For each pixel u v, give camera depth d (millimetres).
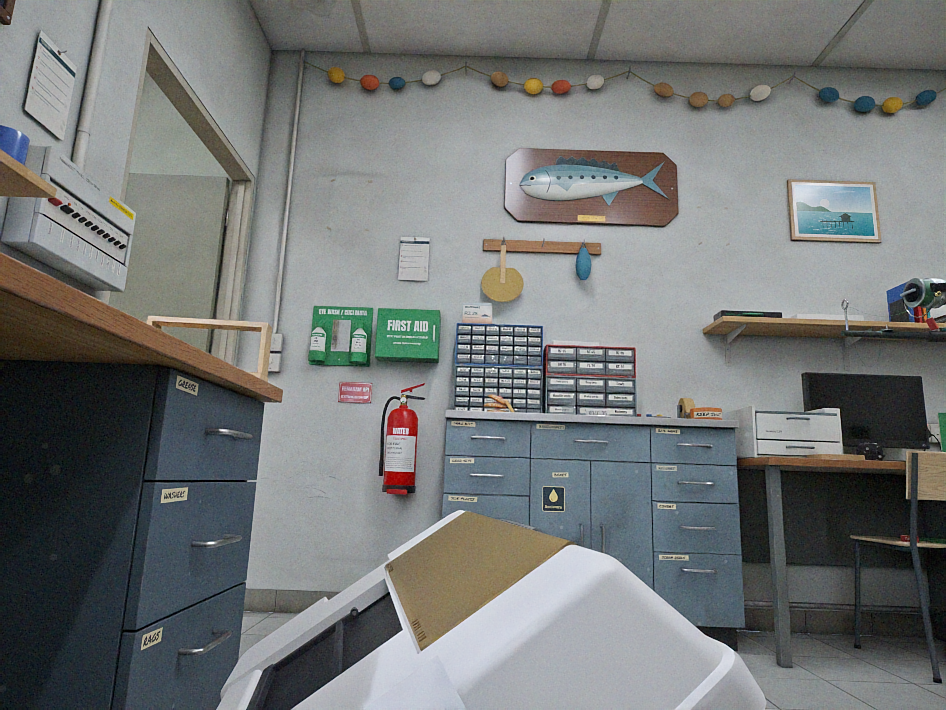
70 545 838
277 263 3116
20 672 806
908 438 2777
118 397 879
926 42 3133
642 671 300
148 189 3078
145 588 838
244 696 510
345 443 2934
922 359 3009
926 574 2808
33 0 1576
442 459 2918
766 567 2816
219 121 2721
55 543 838
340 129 3266
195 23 2463
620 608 314
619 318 3054
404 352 2908
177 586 931
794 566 2817
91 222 1695
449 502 2458
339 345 3020
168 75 2323
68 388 881
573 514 2448
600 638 306
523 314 3059
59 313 613
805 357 3012
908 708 1833
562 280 3094
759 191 3189
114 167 1951
